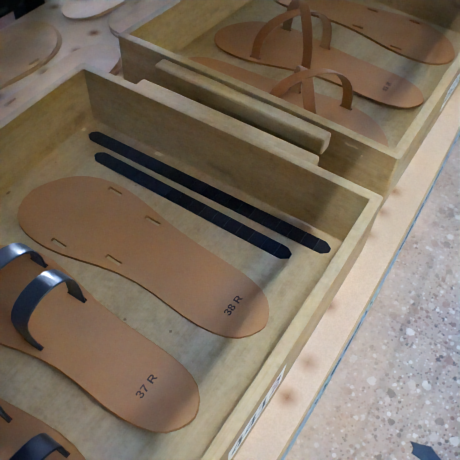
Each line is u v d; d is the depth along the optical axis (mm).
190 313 402
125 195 475
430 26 693
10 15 1057
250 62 619
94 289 415
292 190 447
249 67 613
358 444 541
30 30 650
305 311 337
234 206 473
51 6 702
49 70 590
